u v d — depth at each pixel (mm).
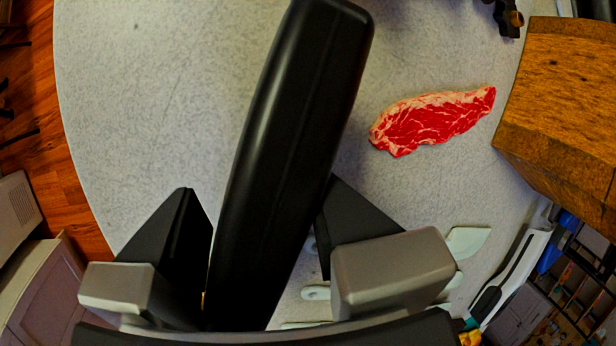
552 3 156
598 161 87
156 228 52
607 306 639
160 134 142
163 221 54
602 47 72
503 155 209
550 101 139
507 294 274
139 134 138
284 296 219
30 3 364
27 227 606
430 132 173
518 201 262
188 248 56
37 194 716
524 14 158
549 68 139
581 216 155
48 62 544
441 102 165
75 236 852
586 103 100
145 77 126
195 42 126
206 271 64
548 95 142
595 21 71
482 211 242
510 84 186
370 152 179
